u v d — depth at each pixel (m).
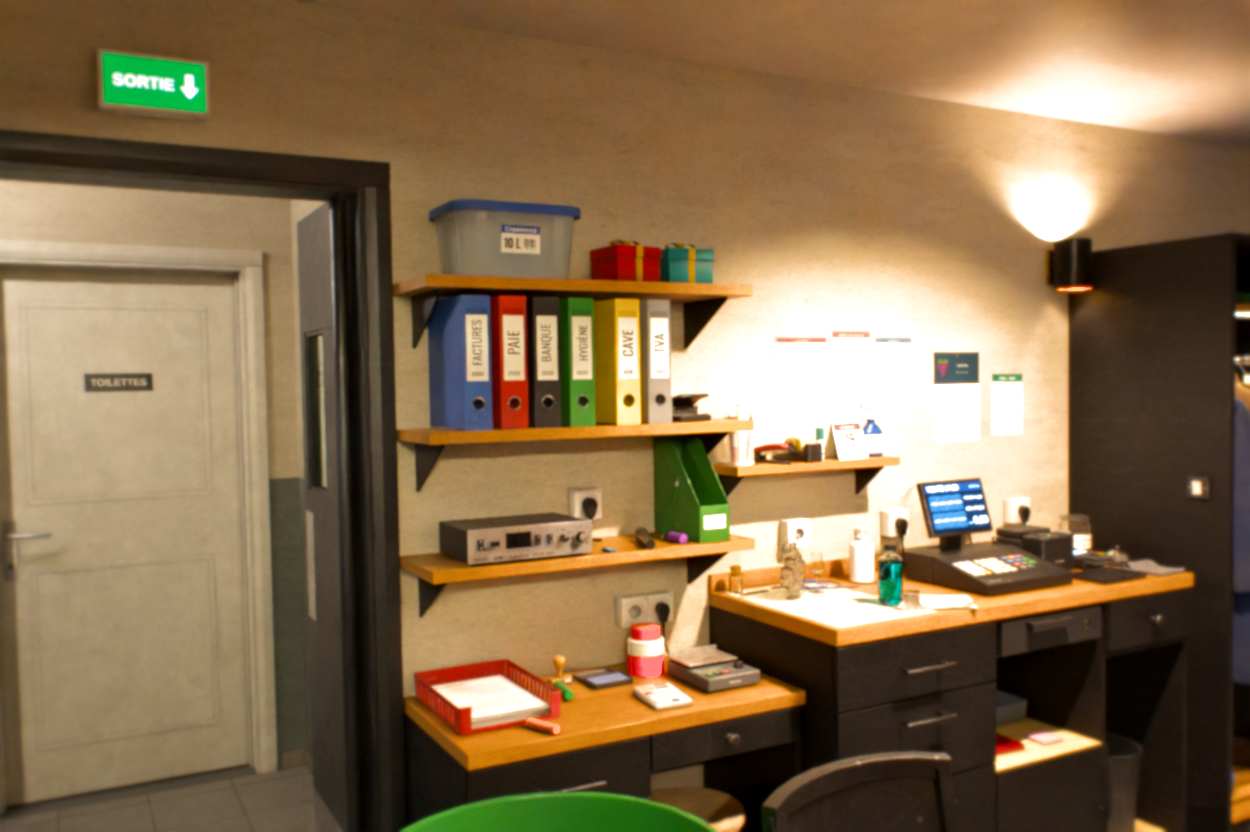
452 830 1.938
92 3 2.287
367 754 2.675
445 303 2.526
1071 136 3.771
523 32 2.734
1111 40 2.879
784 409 3.202
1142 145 3.957
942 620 2.746
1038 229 3.704
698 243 3.039
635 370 2.647
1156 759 3.354
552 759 2.334
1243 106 3.617
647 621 2.940
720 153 3.066
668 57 2.965
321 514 2.813
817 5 2.572
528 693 2.582
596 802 2.005
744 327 3.124
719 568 3.106
